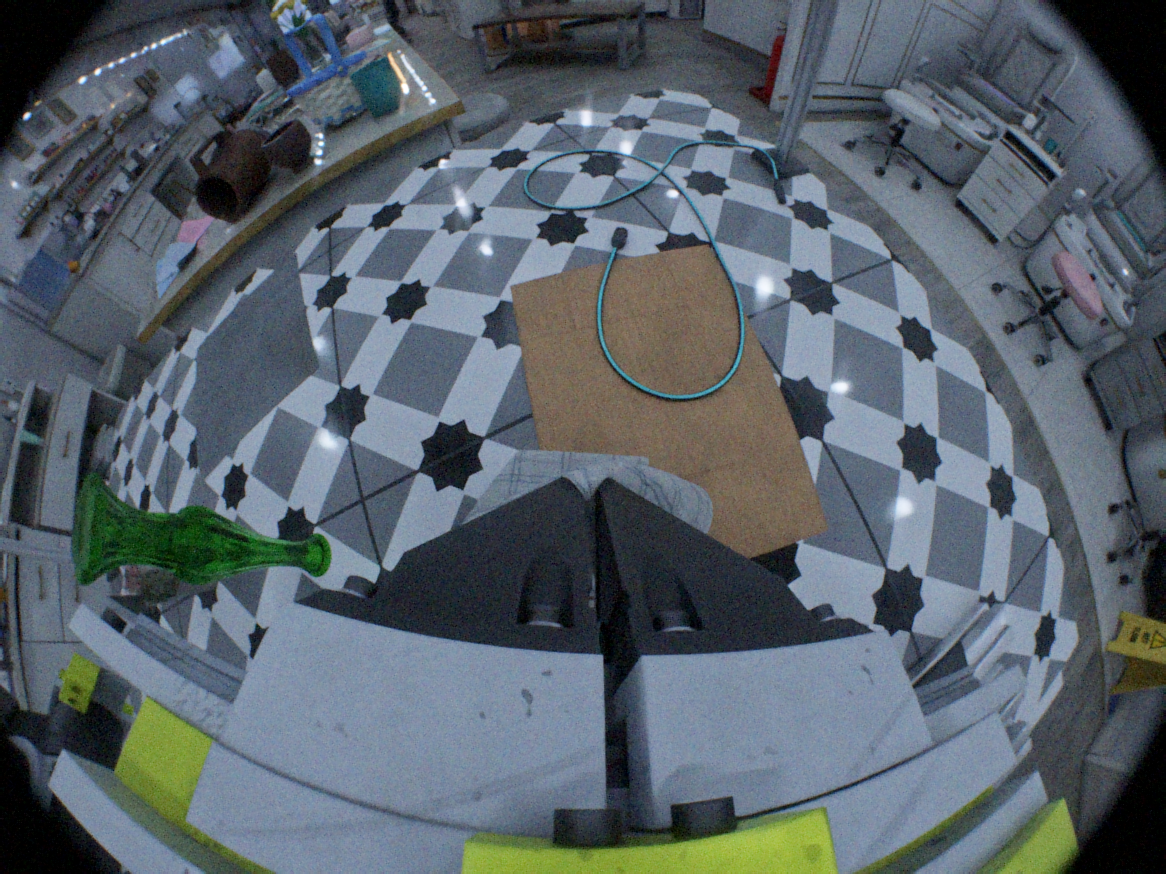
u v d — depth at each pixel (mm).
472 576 53
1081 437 782
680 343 306
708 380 293
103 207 945
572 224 366
